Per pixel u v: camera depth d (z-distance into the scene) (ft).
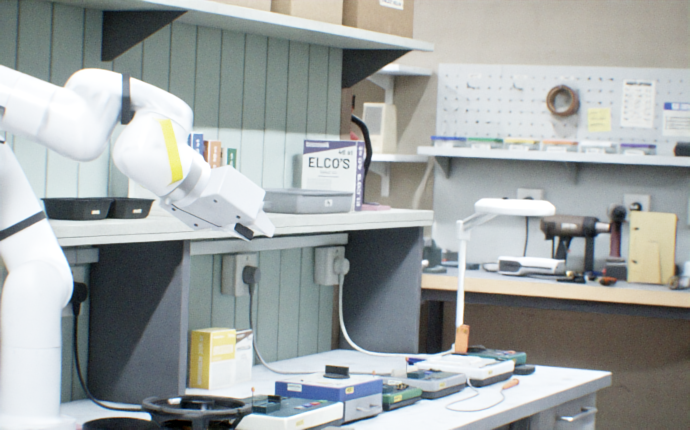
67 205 9.126
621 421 18.317
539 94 18.575
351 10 11.914
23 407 7.374
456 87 19.029
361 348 13.156
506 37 18.803
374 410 9.870
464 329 11.934
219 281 11.563
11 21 9.334
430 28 19.180
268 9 10.702
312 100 12.666
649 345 18.176
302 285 12.675
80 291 9.697
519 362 12.194
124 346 10.036
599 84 18.288
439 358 11.766
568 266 18.467
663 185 18.010
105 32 10.098
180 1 9.648
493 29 18.865
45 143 7.395
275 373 11.679
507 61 18.803
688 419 18.005
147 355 9.970
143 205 9.666
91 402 10.018
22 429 7.214
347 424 9.624
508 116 18.729
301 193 11.182
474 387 11.366
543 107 18.558
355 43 12.342
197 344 10.766
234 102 11.622
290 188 12.096
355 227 11.765
